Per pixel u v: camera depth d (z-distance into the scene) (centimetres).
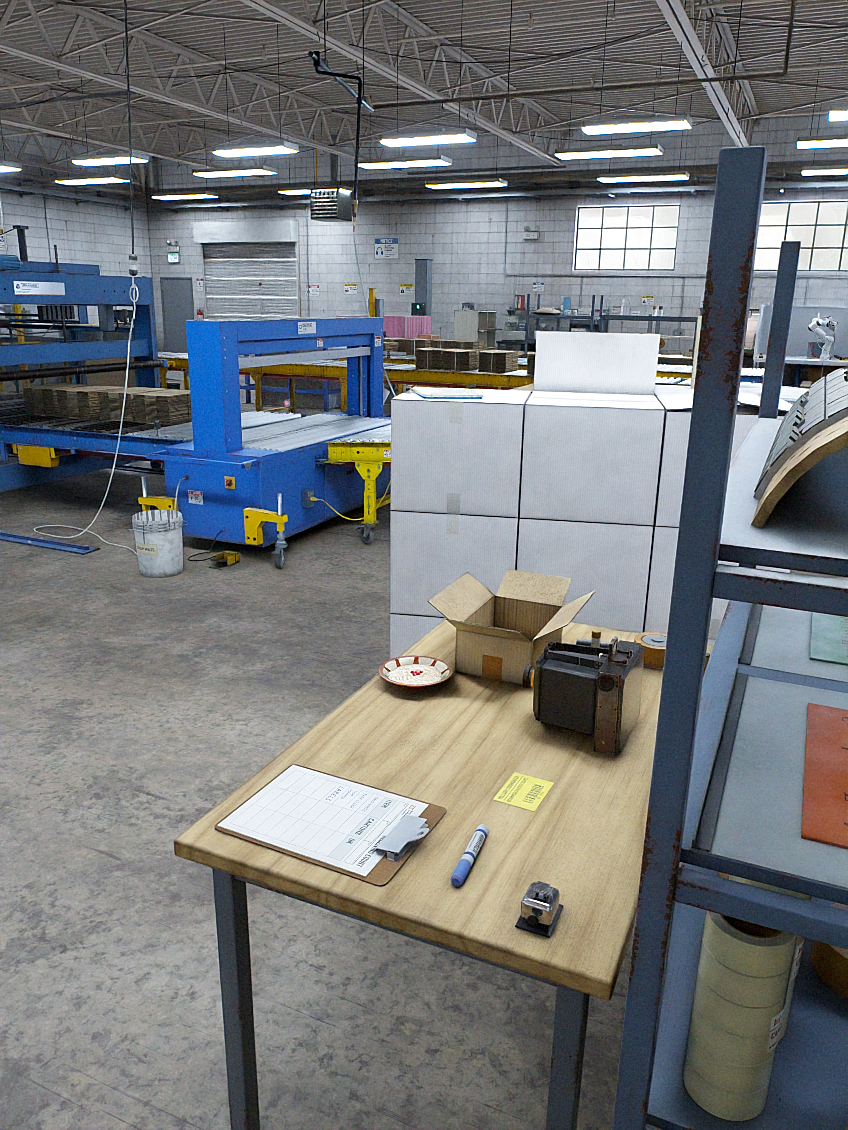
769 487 101.4
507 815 143.1
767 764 121.1
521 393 323.0
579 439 289.4
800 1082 119.7
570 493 295.3
